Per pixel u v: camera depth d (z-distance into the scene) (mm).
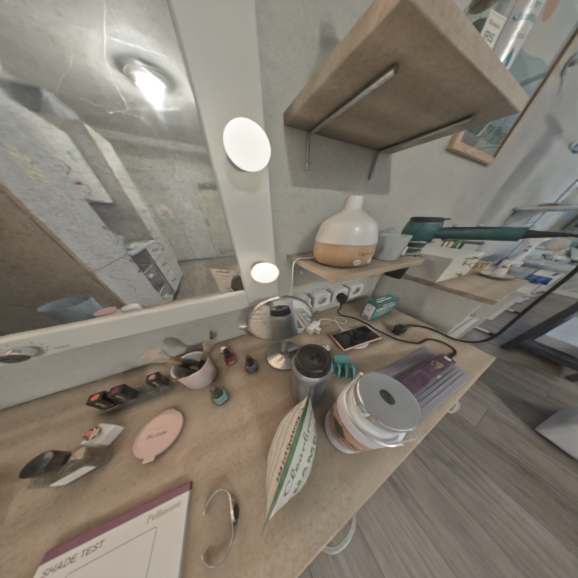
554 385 968
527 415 821
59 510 212
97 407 293
